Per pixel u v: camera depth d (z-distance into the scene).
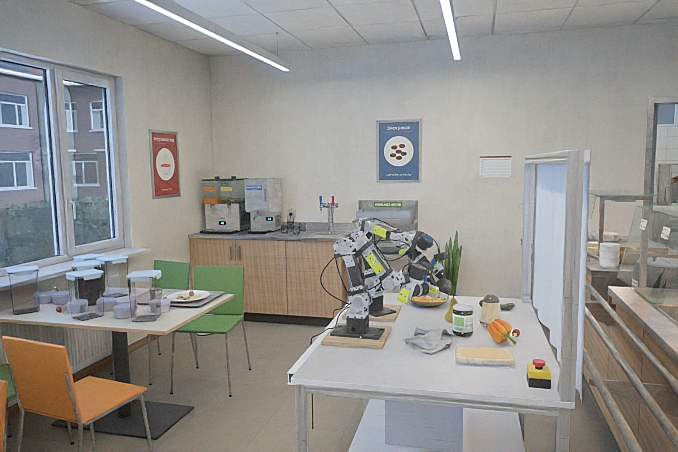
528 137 5.018
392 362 1.930
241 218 5.554
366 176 5.470
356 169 5.489
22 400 2.472
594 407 3.399
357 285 2.155
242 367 4.165
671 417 1.976
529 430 3.120
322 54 5.445
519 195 5.099
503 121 5.060
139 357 4.419
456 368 1.865
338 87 5.440
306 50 5.484
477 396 1.654
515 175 5.087
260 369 4.119
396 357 1.980
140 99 4.627
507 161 5.088
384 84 5.314
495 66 5.022
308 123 5.568
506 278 5.219
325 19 4.367
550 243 2.265
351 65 5.379
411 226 5.384
